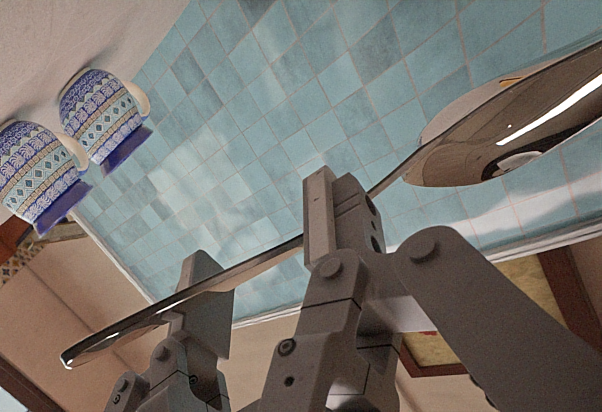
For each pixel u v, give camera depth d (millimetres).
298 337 90
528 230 717
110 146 544
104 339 114
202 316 143
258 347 2429
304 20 658
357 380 91
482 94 138
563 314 1405
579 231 675
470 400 1923
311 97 726
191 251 1151
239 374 2755
